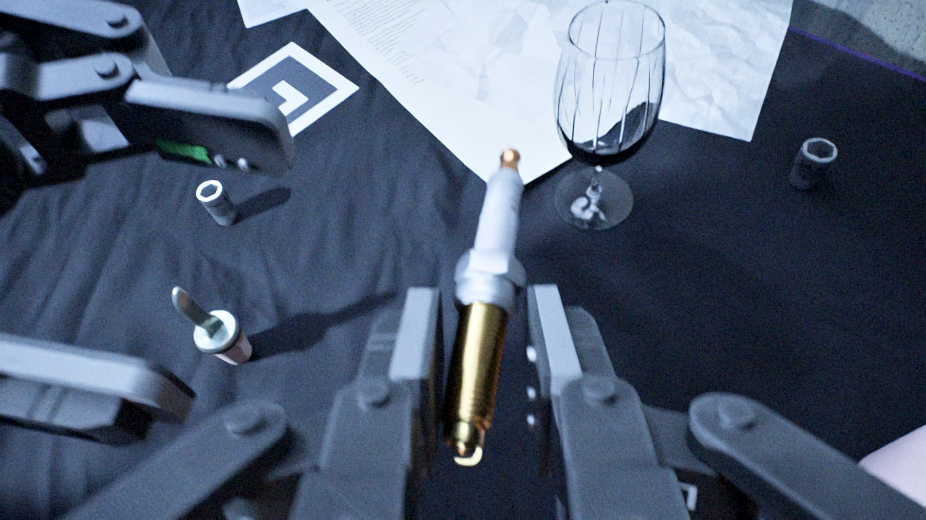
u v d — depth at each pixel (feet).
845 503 0.227
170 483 0.250
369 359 0.364
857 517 0.221
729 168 1.355
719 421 0.273
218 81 1.714
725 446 0.258
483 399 0.374
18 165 0.498
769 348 1.124
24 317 1.349
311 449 0.291
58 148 0.505
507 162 0.475
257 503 0.279
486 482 1.052
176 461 0.262
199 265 1.373
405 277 1.295
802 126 1.396
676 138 1.418
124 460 1.146
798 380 1.087
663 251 1.260
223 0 1.926
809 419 1.049
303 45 1.758
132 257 1.407
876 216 1.248
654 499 0.211
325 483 0.224
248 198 1.465
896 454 0.864
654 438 0.289
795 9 2.037
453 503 1.040
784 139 1.381
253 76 1.707
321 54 1.727
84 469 1.145
